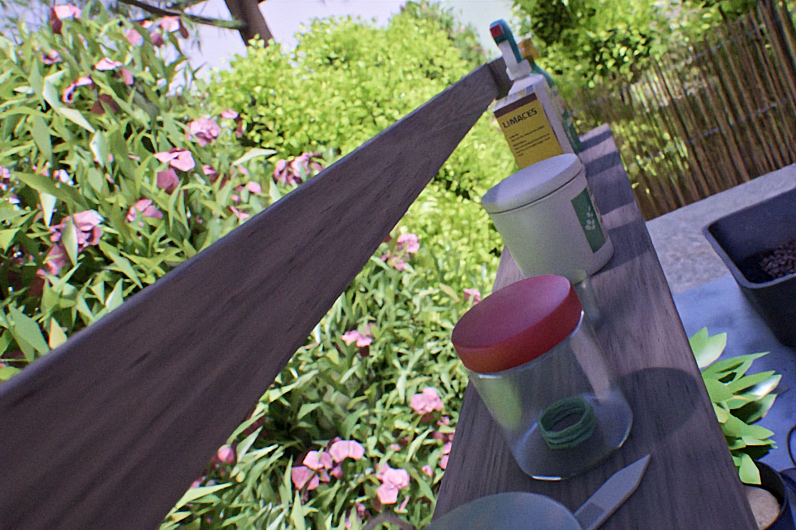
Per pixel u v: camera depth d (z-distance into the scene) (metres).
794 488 0.716
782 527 0.603
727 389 0.551
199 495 0.847
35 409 0.170
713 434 0.326
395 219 0.458
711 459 0.311
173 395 0.214
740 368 0.643
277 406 1.358
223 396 0.234
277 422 1.479
